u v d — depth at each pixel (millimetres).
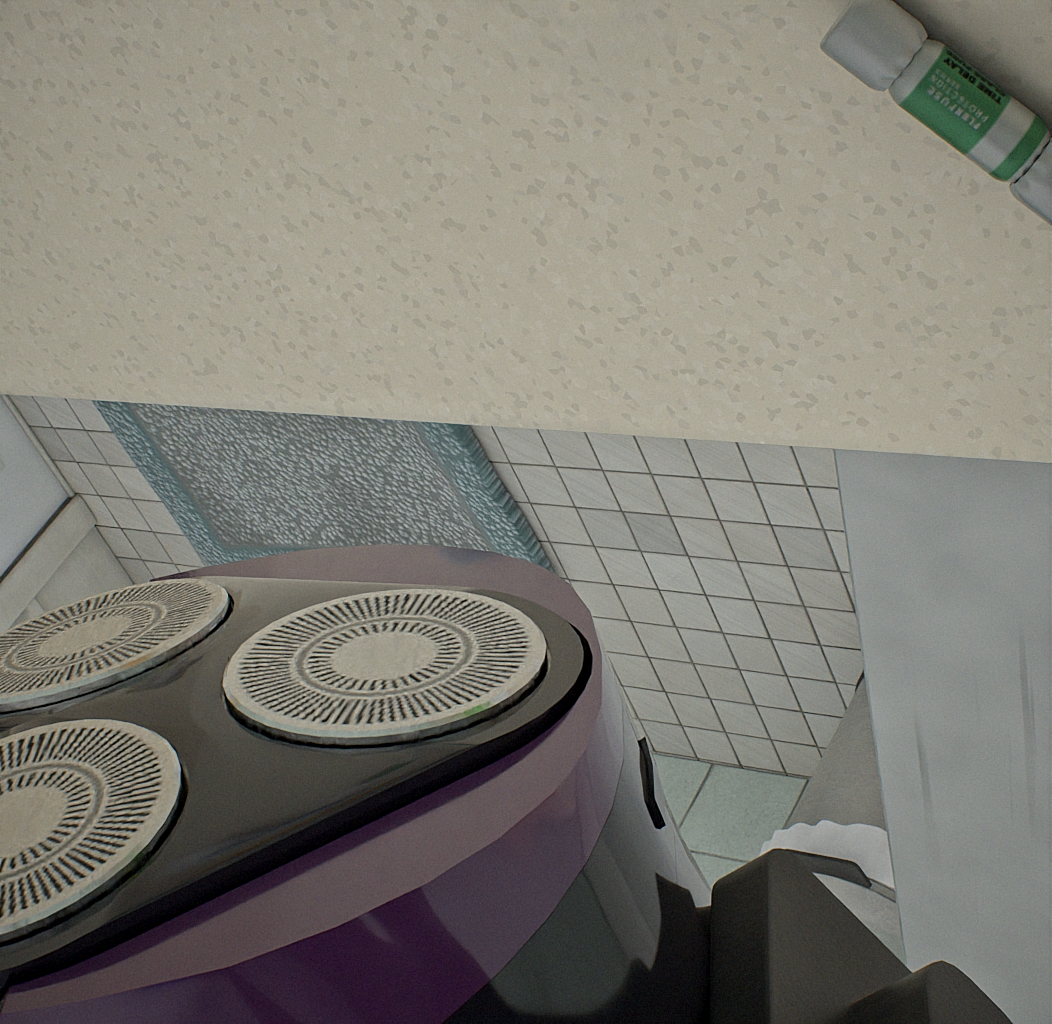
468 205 441
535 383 473
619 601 2066
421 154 436
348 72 429
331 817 130
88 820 131
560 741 135
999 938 752
